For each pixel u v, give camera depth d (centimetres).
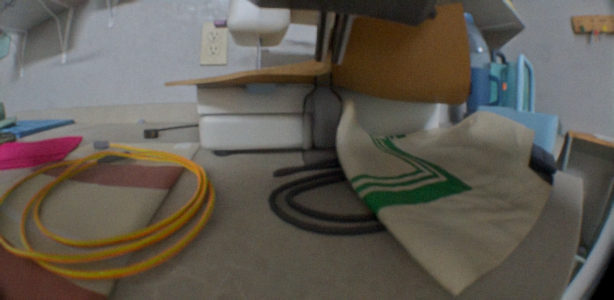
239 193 13.7
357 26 14.4
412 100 17.1
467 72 11.4
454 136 16.9
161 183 13.5
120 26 39.4
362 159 15.0
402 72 14.8
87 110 38.4
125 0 38.4
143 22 41.1
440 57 11.9
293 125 22.1
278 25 24.2
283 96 21.4
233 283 5.9
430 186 11.3
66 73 35.9
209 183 14.1
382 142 22.1
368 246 8.1
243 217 10.8
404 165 14.5
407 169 13.8
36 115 31.5
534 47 40.8
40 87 32.3
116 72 41.1
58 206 6.2
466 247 5.6
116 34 39.5
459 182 11.8
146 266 5.3
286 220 10.3
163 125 40.8
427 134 22.1
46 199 6.1
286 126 21.9
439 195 10.2
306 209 11.1
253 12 23.2
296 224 9.8
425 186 11.4
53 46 32.3
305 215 11.2
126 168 14.9
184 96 46.5
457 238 6.4
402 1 8.2
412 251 6.5
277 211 11.0
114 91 41.7
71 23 33.6
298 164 20.2
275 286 6.0
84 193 9.0
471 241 6.0
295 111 21.9
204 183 13.6
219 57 46.6
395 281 5.6
